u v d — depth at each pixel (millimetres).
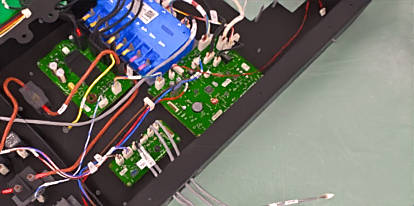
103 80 659
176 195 574
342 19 594
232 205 589
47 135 634
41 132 636
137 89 649
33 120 606
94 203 591
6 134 565
